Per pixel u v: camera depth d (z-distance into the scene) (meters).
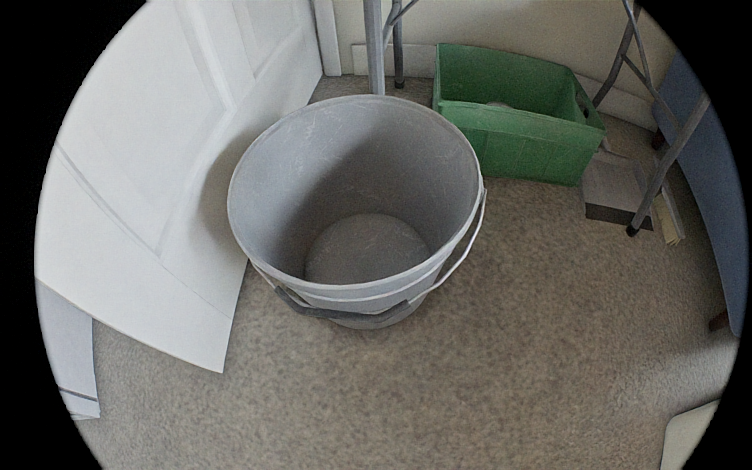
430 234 0.586
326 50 0.830
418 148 0.481
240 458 0.442
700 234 0.635
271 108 0.622
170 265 0.367
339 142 0.502
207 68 0.377
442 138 0.427
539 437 0.454
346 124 0.476
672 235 0.610
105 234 0.237
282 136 0.434
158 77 0.269
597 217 0.654
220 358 0.504
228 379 0.511
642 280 0.578
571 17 0.595
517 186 0.693
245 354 0.533
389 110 0.448
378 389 0.508
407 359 0.530
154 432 0.445
